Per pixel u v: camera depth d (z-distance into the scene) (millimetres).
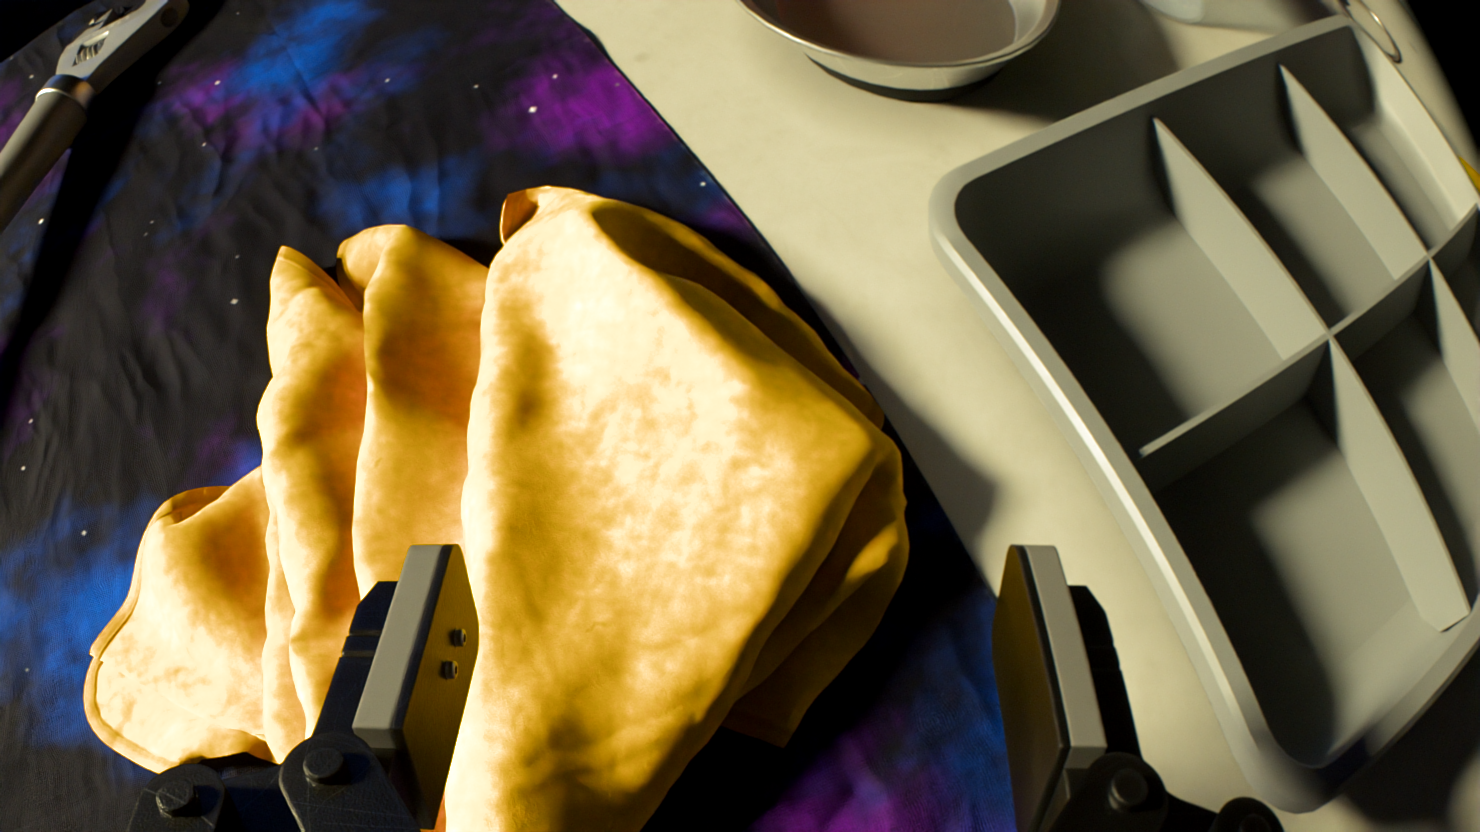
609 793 198
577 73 287
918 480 199
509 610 214
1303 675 132
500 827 199
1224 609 148
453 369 261
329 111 336
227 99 368
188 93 382
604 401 226
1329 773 107
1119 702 98
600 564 213
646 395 219
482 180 291
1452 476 104
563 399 232
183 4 400
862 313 218
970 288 178
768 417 199
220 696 271
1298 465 141
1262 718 120
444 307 268
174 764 270
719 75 261
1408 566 112
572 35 291
